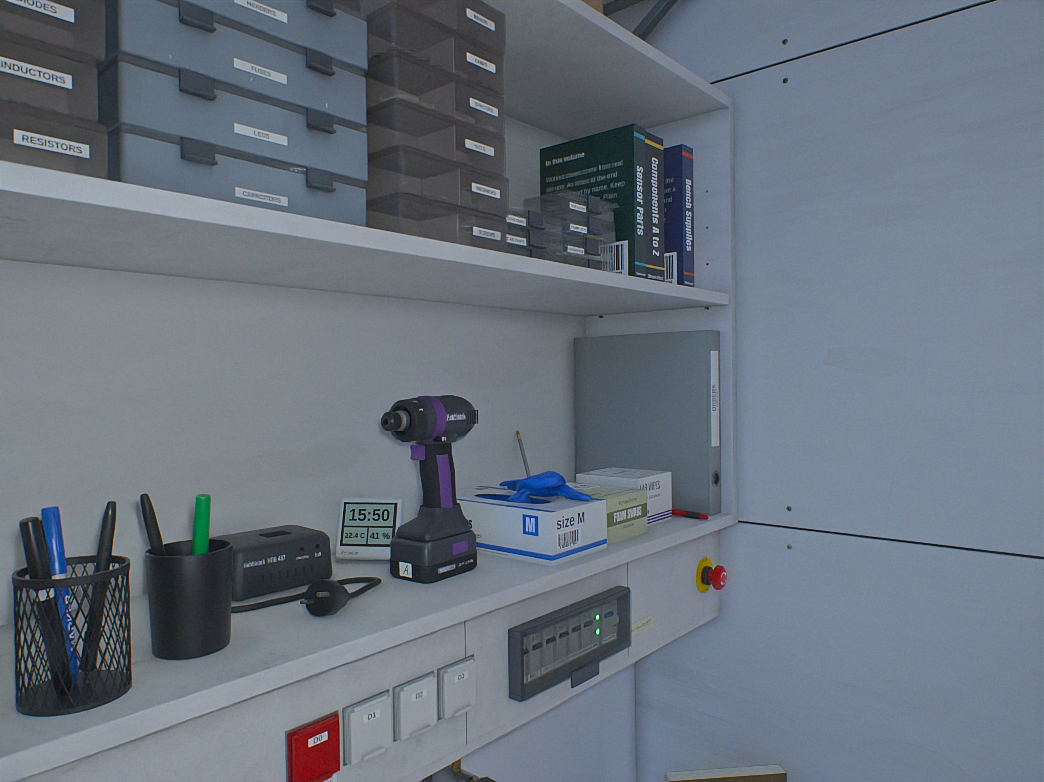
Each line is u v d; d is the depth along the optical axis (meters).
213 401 0.888
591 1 0.987
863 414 1.148
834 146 1.169
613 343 1.371
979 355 1.045
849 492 1.164
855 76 1.146
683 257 1.237
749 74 1.258
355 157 0.720
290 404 0.967
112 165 0.568
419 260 0.764
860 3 1.139
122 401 0.810
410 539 0.871
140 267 0.784
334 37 0.699
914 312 1.099
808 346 1.202
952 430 1.069
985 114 1.034
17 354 0.735
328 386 1.012
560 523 0.942
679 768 1.373
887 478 1.127
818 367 1.192
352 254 0.723
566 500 1.023
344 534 0.967
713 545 1.291
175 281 0.854
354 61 0.716
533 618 0.918
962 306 1.057
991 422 1.037
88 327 0.784
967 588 1.060
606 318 1.437
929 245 1.084
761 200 1.249
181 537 0.859
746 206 1.267
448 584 0.851
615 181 1.141
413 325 1.128
